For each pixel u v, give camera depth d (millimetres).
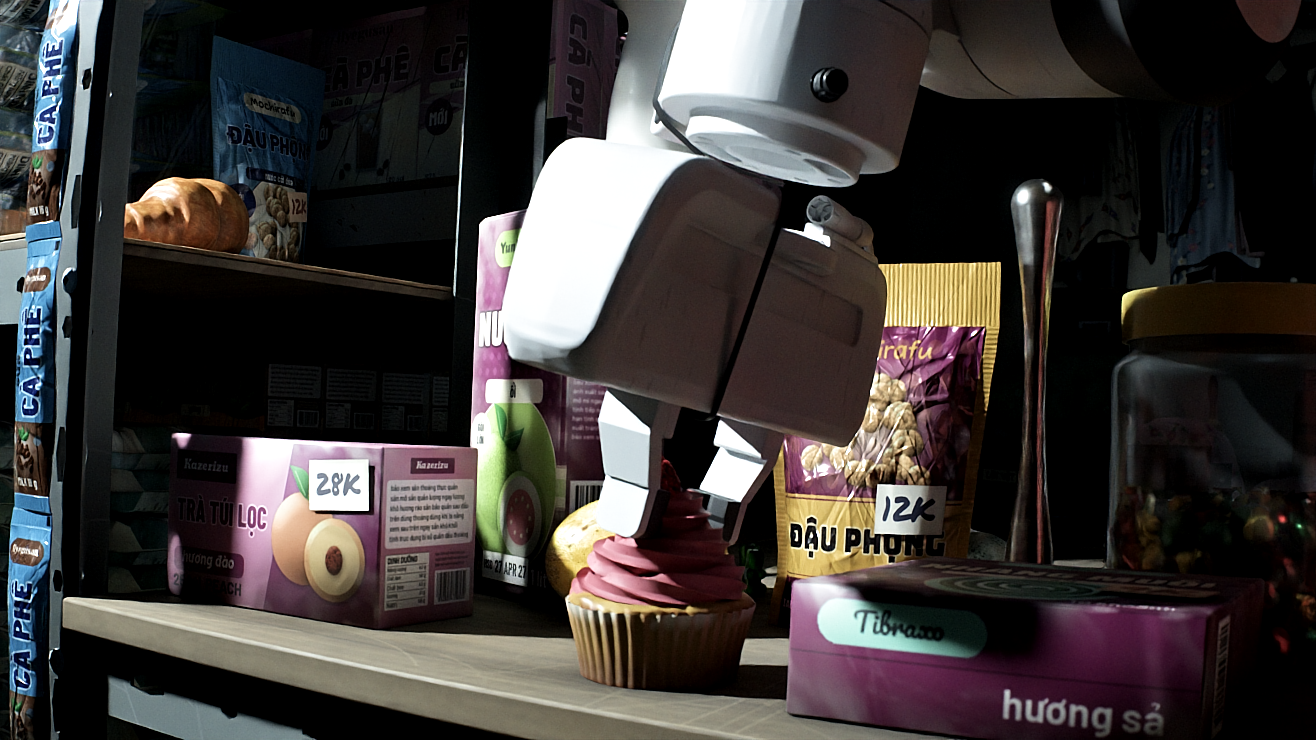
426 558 574
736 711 414
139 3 656
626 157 398
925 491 575
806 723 399
